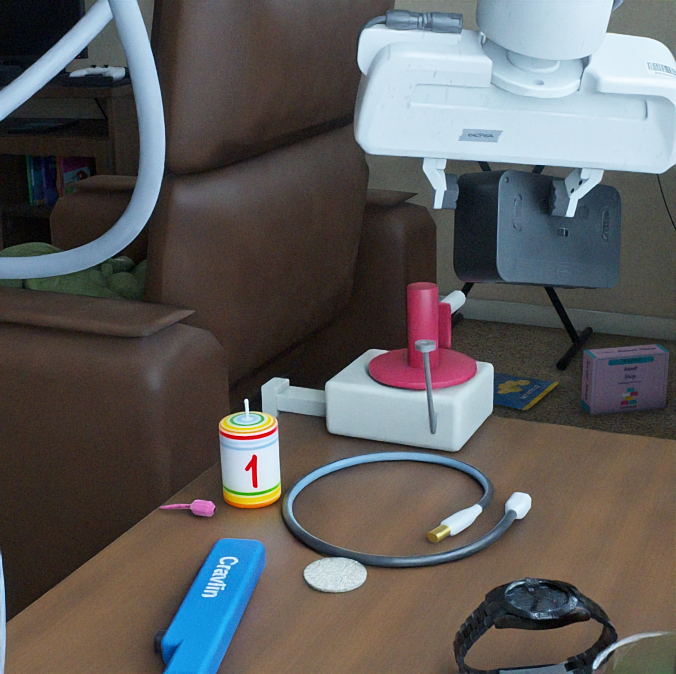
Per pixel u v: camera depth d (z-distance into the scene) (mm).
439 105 676
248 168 1549
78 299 1453
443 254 3376
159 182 303
